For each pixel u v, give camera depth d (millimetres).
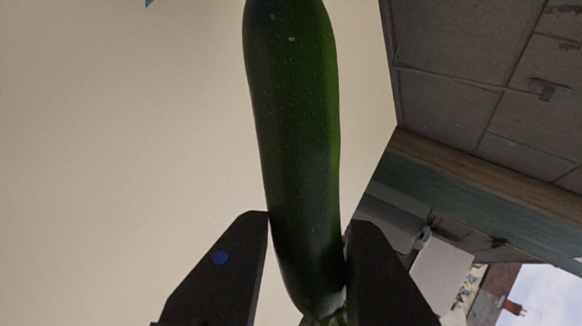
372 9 498
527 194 1094
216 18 260
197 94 275
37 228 207
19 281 210
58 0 170
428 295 3358
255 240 179
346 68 503
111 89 212
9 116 172
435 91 880
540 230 1352
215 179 340
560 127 759
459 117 954
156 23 220
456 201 1583
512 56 622
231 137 335
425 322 149
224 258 169
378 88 670
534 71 629
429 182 1485
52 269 226
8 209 189
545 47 562
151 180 270
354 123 631
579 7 464
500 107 802
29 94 175
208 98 287
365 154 783
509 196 1125
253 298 159
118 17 198
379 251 178
